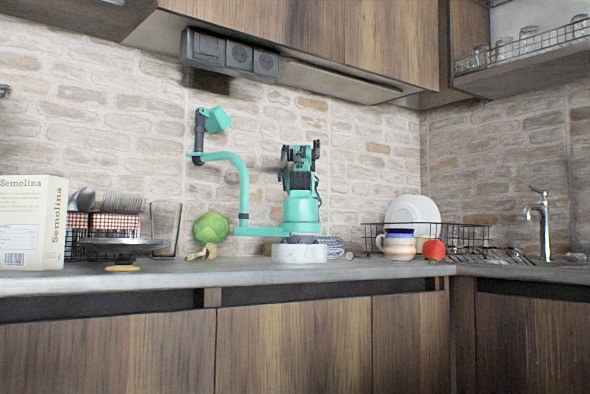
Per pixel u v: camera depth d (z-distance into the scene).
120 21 1.300
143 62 1.494
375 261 1.447
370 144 2.060
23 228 0.831
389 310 1.203
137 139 1.470
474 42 1.922
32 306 0.791
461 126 2.092
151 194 1.483
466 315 1.326
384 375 1.175
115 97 1.440
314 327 1.060
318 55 1.470
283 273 1.000
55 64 1.348
